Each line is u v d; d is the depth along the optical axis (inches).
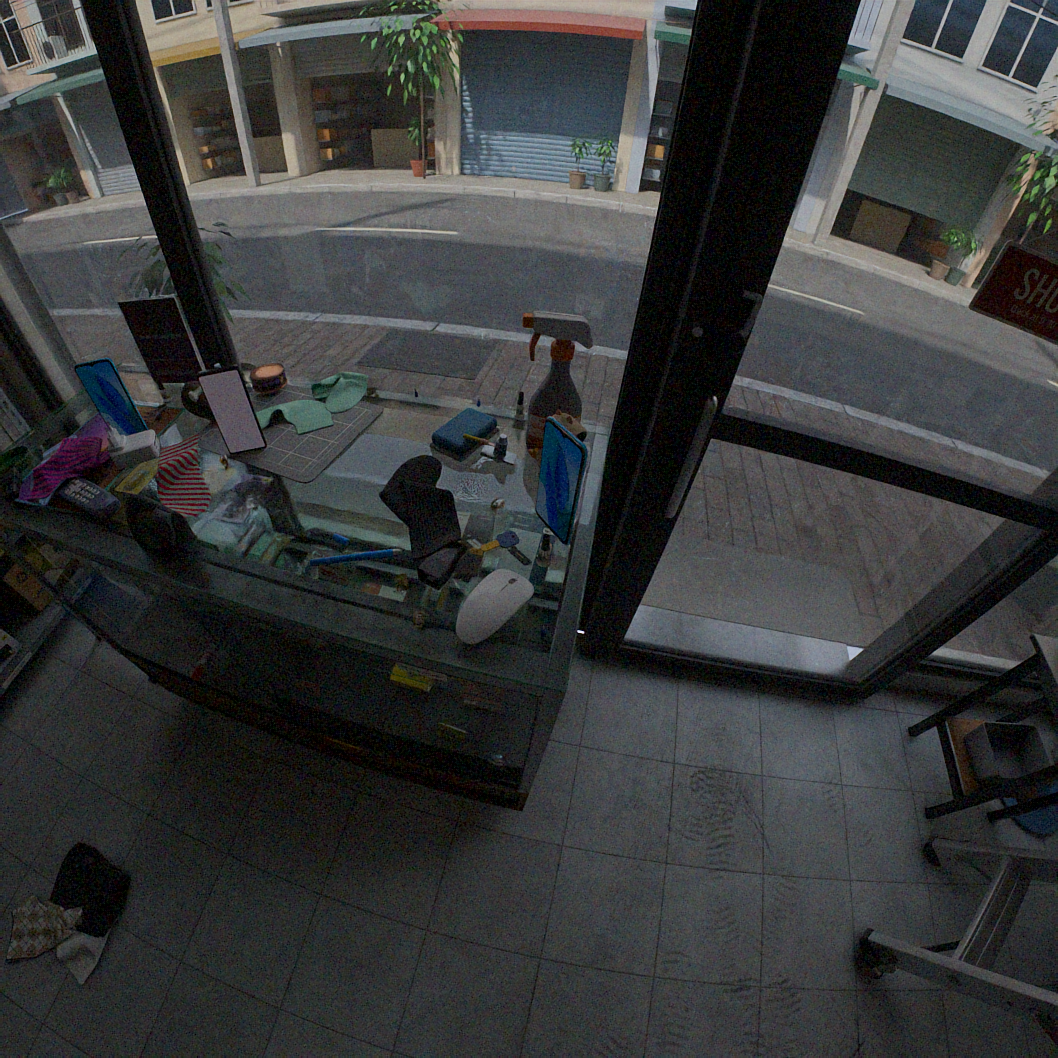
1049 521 29.75
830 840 45.04
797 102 17.14
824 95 16.54
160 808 42.28
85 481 23.73
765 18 14.61
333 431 29.12
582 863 43.84
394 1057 30.35
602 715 55.46
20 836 36.68
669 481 37.55
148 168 27.80
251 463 26.67
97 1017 27.81
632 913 40.47
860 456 31.19
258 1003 31.73
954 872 41.25
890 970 31.90
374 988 34.21
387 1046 30.91
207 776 45.65
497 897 41.10
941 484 30.71
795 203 20.77
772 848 44.77
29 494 23.74
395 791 47.61
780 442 32.28
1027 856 31.57
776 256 23.14
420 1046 31.22
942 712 48.89
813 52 15.33
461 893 41.10
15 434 52.68
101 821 39.93
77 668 51.54
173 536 20.93
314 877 40.46
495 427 29.62
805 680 56.12
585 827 46.45
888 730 54.30
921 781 49.26
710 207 22.09
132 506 20.68
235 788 45.32
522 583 21.69
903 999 32.97
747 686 58.74
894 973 34.79
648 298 30.49
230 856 40.43
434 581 21.92
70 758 43.71
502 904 40.66
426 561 21.61
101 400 25.13
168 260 34.03
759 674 57.06
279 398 31.56
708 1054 31.29
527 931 39.02
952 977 27.56
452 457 27.93
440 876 42.07
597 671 59.46
